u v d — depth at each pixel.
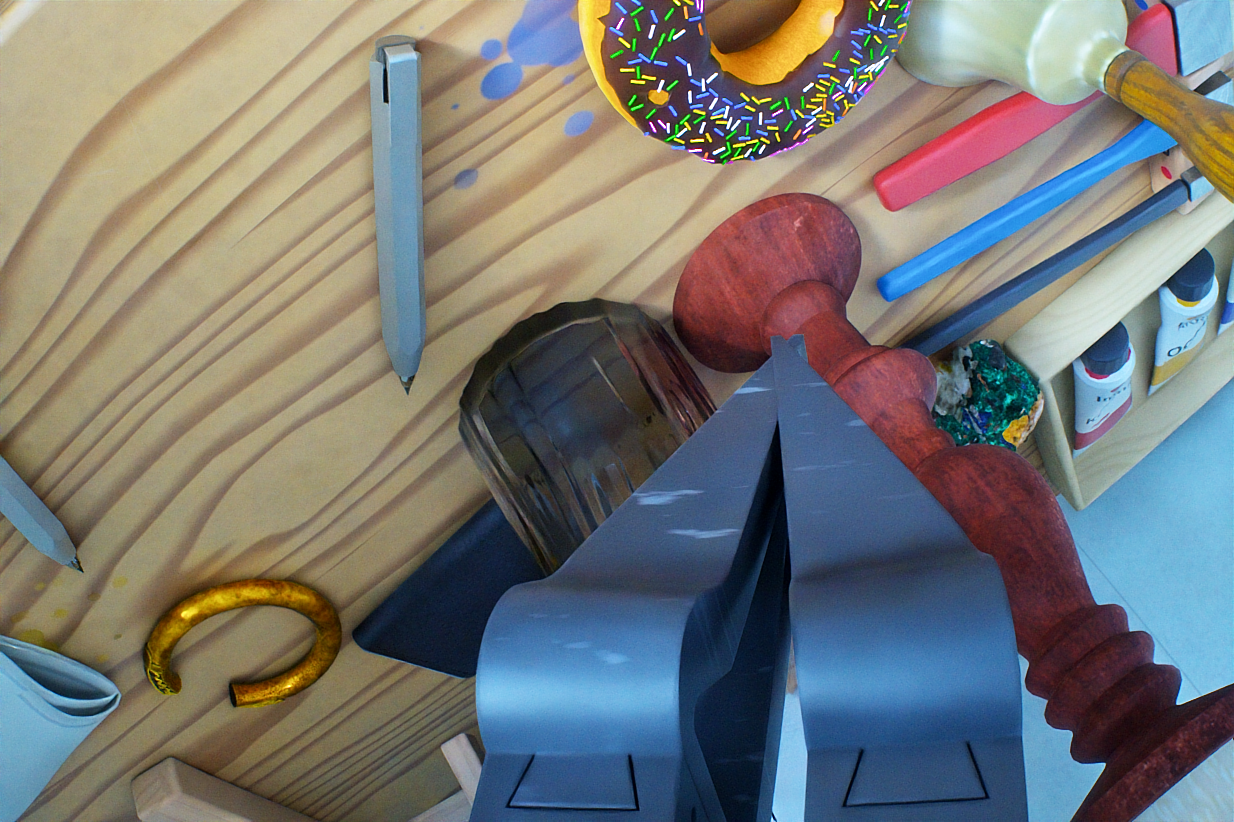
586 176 0.322
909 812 0.083
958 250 0.401
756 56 0.295
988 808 0.082
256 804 0.468
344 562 0.393
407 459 0.371
